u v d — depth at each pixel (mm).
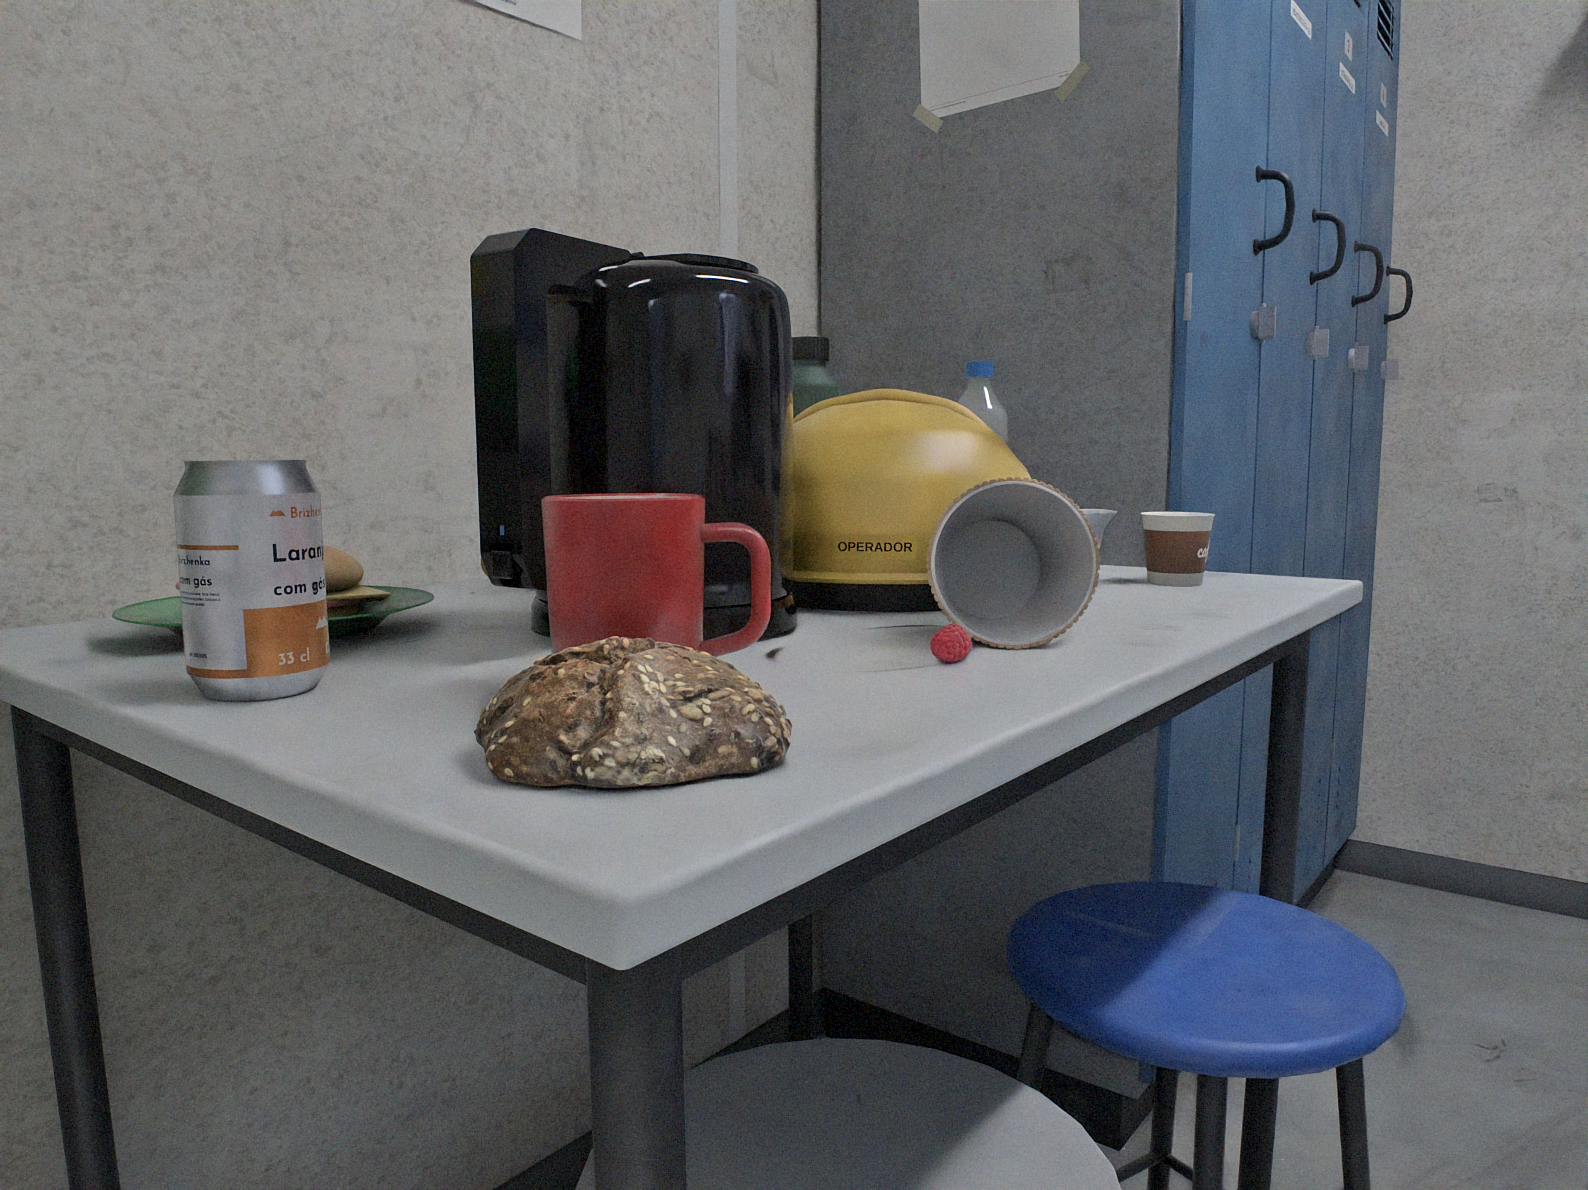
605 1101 351
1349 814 2116
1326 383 1692
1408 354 2062
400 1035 1051
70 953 733
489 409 601
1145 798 1254
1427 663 2097
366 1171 1031
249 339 887
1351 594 972
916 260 1368
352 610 747
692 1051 1396
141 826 849
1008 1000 1396
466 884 326
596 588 501
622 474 641
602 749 370
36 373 768
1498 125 1927
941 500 794
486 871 319
